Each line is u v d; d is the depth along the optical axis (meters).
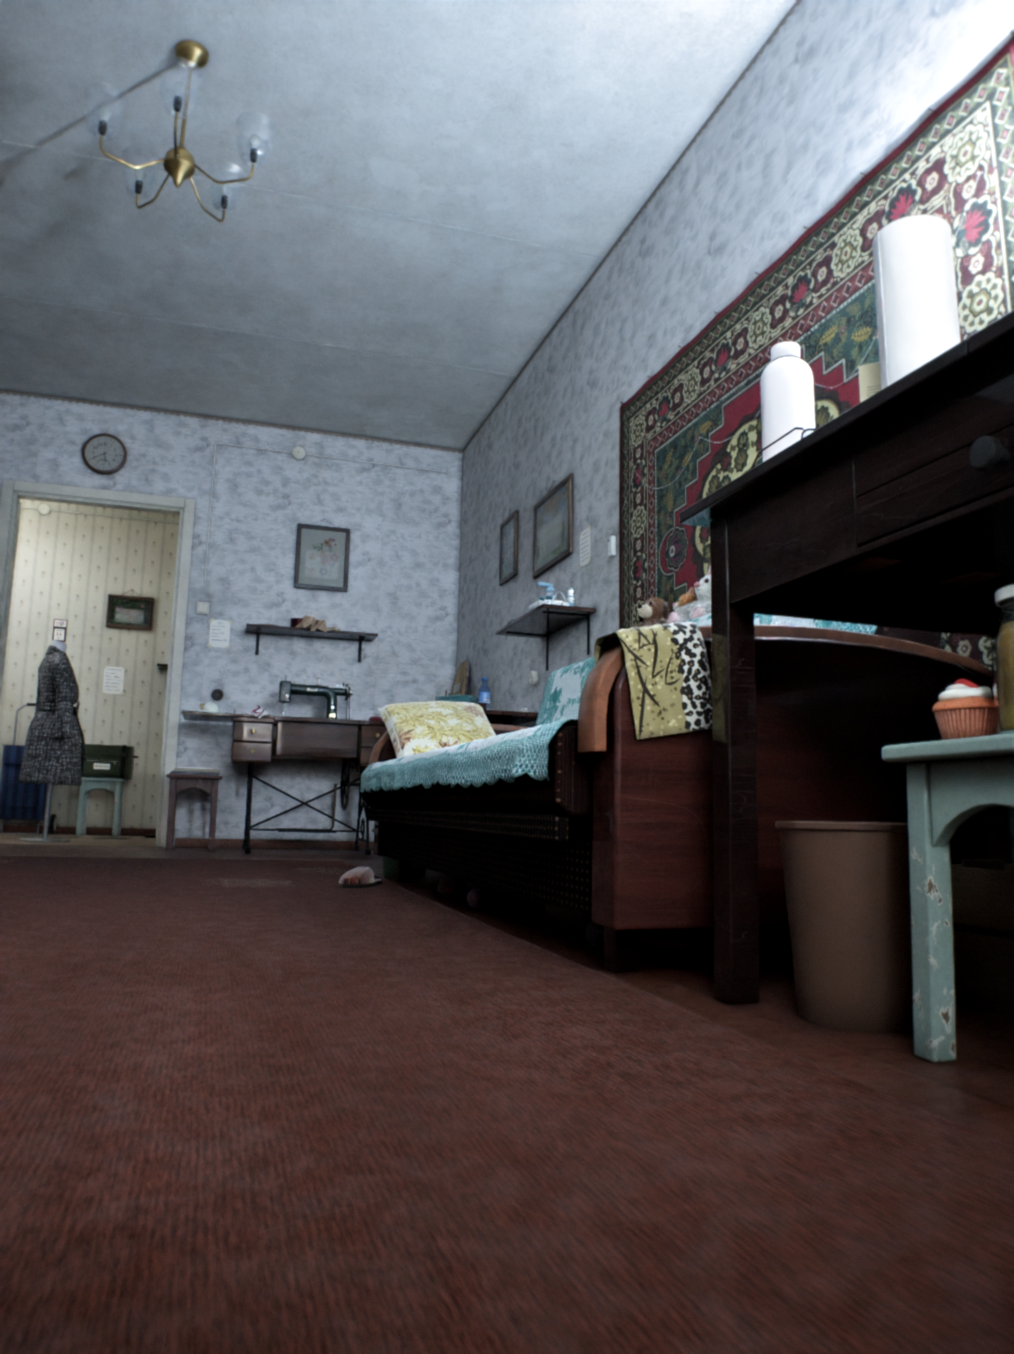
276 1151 0.700
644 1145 0.733
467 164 3.432
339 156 3.398
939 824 1.026
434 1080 0.901
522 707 4.690
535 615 3.937
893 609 1.521
